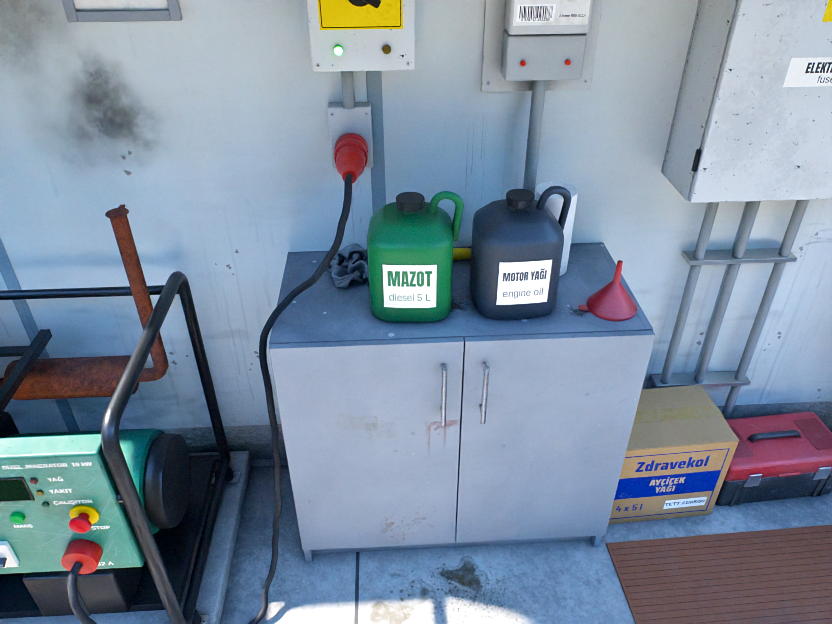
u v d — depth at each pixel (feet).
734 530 6.580
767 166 4.993
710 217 5.722
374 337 4.846
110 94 5.027
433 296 4.818
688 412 6.422
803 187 5.111
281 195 5.576
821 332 6.764
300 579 6.155
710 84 4.740
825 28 4.439
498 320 5.014
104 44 4.823
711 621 5.794
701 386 6.734
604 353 4.947
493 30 4.868
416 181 5.571
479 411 5.215
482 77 5.058
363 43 4.542
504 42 4.834
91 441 4.187
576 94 5.226
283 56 4.940
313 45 4.531
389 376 4.958
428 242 4.597
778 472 6.585
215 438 6.736
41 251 5.749
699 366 6.743
